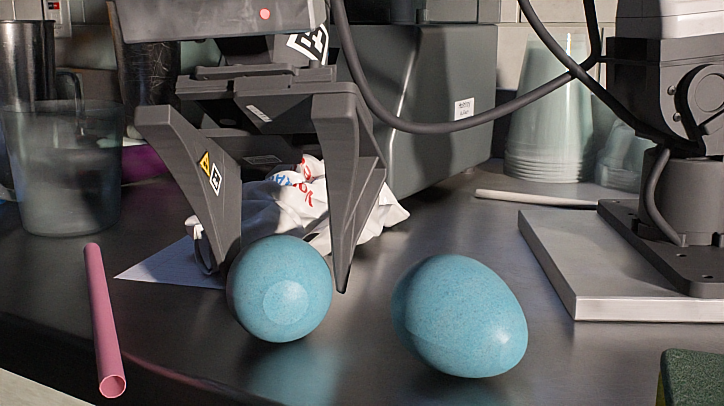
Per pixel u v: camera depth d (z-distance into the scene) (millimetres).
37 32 757
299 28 305
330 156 356
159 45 904
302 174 573
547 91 483
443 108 707
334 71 352
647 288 433
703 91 442
